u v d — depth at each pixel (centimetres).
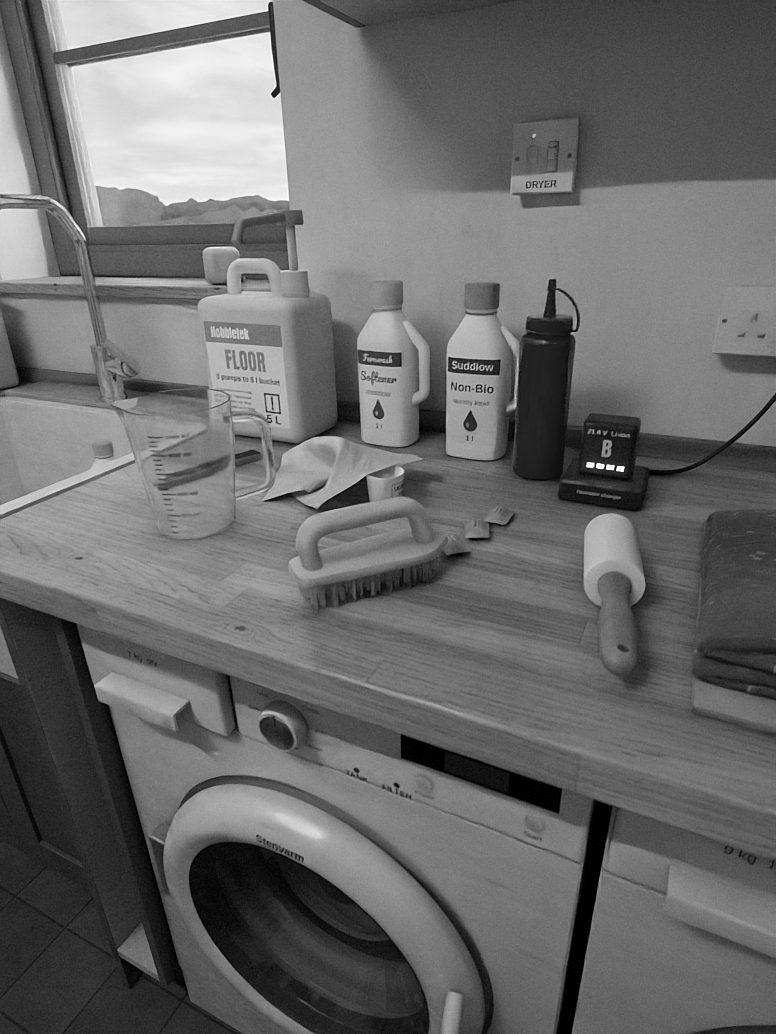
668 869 50.8
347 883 64.5
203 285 119.2
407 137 92.7
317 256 106.4
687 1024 57.3
